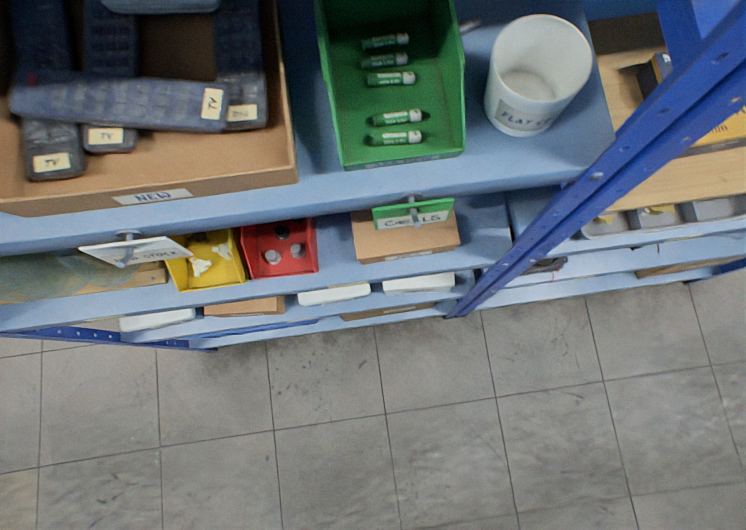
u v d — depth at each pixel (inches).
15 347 60.03
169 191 13.66
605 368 60.00
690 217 28.45
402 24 15.85
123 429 58.10
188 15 15.84
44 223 14.49
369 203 15.39
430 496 56.83
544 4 16.17
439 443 58.05
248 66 14.77
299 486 56.93
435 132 15.06
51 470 57.15
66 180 14.65
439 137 15.03
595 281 56.60
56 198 13.14
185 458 57.47
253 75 14.68
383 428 58.35
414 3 15.24
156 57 15.52
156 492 56.70
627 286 56.51
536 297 56.16
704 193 21.16
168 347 48.14
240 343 55.72
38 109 13.68
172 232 15.38
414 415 58.69
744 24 8.85
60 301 27.89
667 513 56.66
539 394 59.30
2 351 59.92
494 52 13.51
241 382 59.34
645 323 61.19
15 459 57.40
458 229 28.95
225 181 13.59
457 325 60.97
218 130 13.72
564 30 13.55
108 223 14.50
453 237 26.78
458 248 28.71
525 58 14.95
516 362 60.09
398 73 15.00
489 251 28.69
